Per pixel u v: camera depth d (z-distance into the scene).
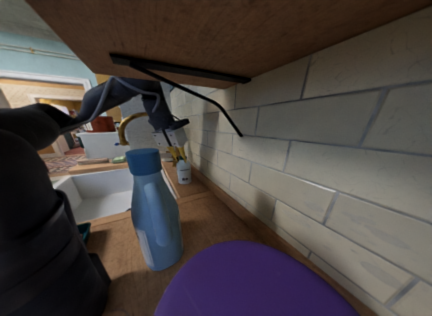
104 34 0.127
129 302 0.194
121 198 0.816
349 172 0.152
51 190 0.135
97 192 0.826
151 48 0.152
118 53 0.162
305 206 0.205
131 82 0.314
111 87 0.326
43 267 0.118
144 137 0.868
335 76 0.148
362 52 0.128
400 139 0.118
